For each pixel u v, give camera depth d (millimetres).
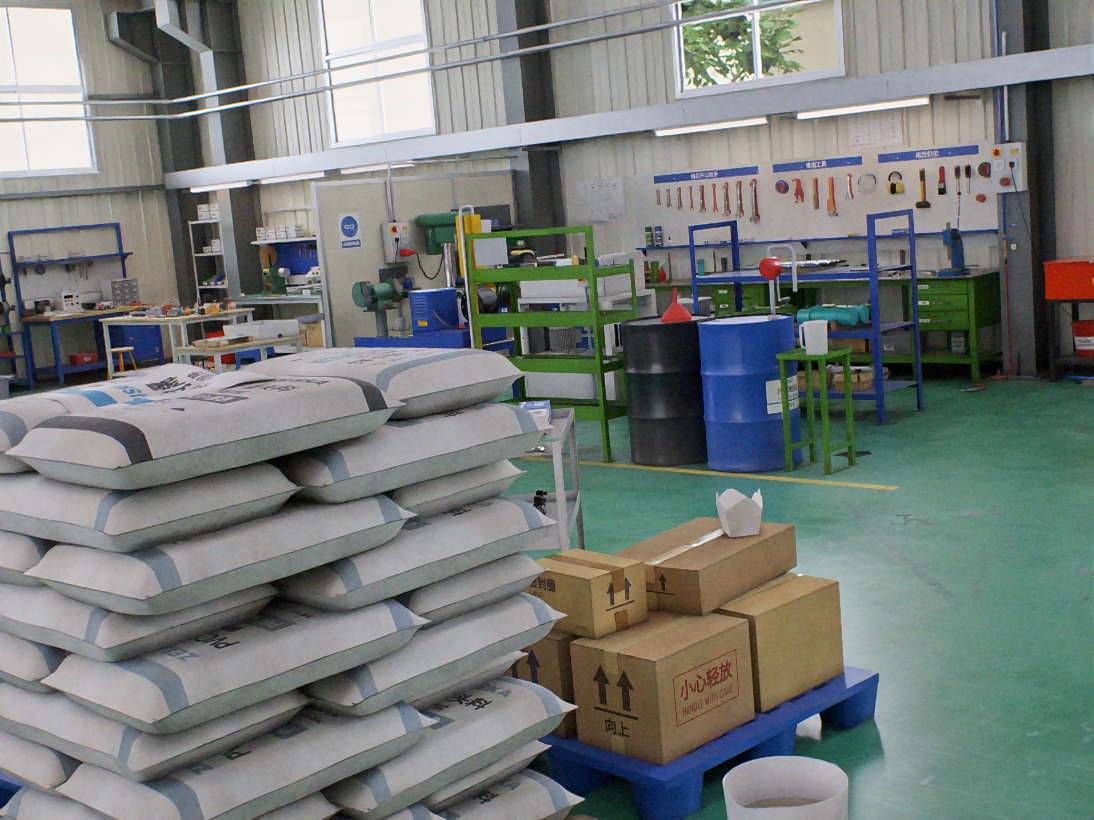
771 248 8206
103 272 17782
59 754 3036
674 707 3867
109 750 2815
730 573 4274
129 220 18068
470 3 14819
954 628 5203
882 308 12150
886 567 6076
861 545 6467
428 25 15285
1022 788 3838
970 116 11325
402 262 13103
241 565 2776
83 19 17522
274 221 17734
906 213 9606
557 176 14342
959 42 11287
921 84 10892
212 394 2940
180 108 18363
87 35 17559
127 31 17766
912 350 11241
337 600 2972
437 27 15223
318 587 2986
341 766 2993
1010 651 4909
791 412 8312
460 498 3341
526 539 3383
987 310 11095
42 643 3014
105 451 2611
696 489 7966
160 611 2665
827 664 4377
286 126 17260
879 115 11846
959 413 9626
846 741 4260
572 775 4038
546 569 3463
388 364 3254
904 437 8948
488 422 3278
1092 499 6937
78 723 2902
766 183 12674
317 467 2950
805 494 7600
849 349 8120
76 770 2968
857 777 4001
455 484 3321
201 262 18679
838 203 12213
